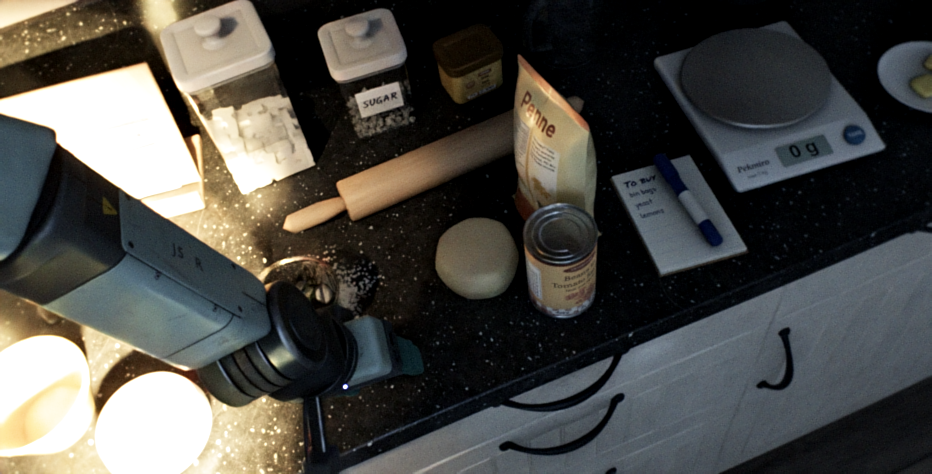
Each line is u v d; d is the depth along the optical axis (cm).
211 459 81.0
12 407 85.1
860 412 166.6
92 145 97.6
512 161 100.3
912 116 96.3
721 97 97.5
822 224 88.7
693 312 85.0
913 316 121.1
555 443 104.8
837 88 97.4
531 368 82.4
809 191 91.6
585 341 83.5
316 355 55.1
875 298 108.4
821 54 104.6
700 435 125.5
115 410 81.2
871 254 96.4
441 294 89.4
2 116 35.4
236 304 48.9
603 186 95.9
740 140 94.4
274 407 83.6
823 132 93.8
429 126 106.0
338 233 96.7
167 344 47.4
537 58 111.3
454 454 95.0
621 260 89.1
